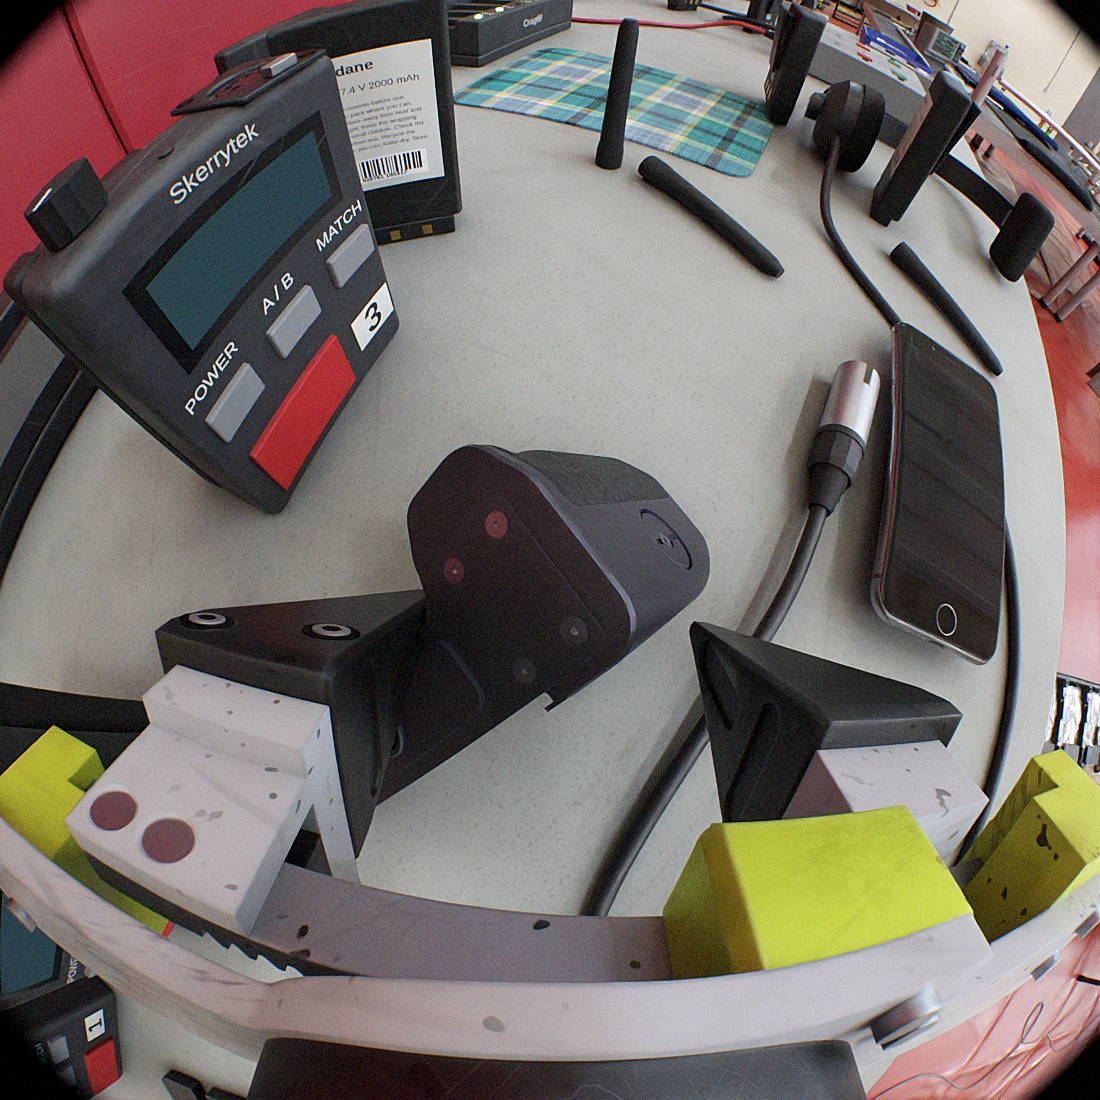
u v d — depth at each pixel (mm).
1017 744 141
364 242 124
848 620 154
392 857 126
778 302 194
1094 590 977
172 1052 80
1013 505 174
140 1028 81
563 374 174
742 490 165
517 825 131
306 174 89
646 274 192
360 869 124
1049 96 3201
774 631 143
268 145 73
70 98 179
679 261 196
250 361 108
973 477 154
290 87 67
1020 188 1970
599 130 229
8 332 132
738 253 202
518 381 173
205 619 55
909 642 153
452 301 183
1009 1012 543
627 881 127
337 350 140
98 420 162
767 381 180
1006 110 1143
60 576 140
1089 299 1583
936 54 1183
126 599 141
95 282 53
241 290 92
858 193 237
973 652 133
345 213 112
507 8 235
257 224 85
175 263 69
